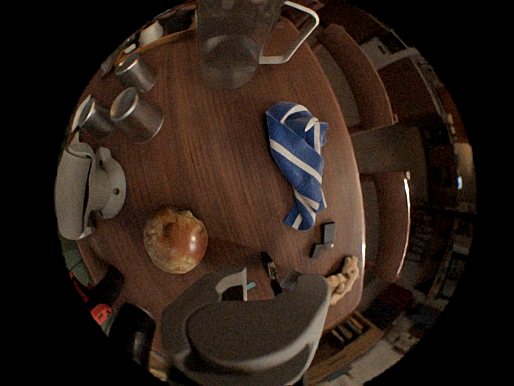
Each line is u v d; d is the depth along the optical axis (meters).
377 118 0.303
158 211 0.171
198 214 0.218
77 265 0.176
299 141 0.219
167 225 0.164
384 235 0.399
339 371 0.428
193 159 0.209
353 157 0.295
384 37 0.492
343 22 0.704
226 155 0.223
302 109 0.224
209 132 0.212
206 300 0.064
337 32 0.228
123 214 0.178
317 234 0.281
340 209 0.293
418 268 1.099
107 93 0.128
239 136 0.226
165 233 0.158
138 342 0.096
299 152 0.235
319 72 0.258
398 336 0.486
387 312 0.807
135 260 0.186
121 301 0.168
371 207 1.340
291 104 0.213
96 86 0.098
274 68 0.229
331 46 0.289
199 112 0.203
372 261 1.462
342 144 0.283
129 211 0.181
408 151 1.622
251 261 0.247
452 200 1.423
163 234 0.157
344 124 0.283
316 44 0.323
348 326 0.844
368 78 0.272
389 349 0.423
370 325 0.693
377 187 0.381
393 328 0.637
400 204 0.324
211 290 0.076
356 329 0.780
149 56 0.147
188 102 0.196
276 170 0.247
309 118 0.220
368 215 1.334
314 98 0.258
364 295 1.266
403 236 0.329
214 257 0.229
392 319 0.704
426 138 1.859
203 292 0.072
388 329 0.659
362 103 0.329
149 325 0.163
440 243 1.108
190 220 0.181
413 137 1.721
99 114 0.103
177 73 0.180
